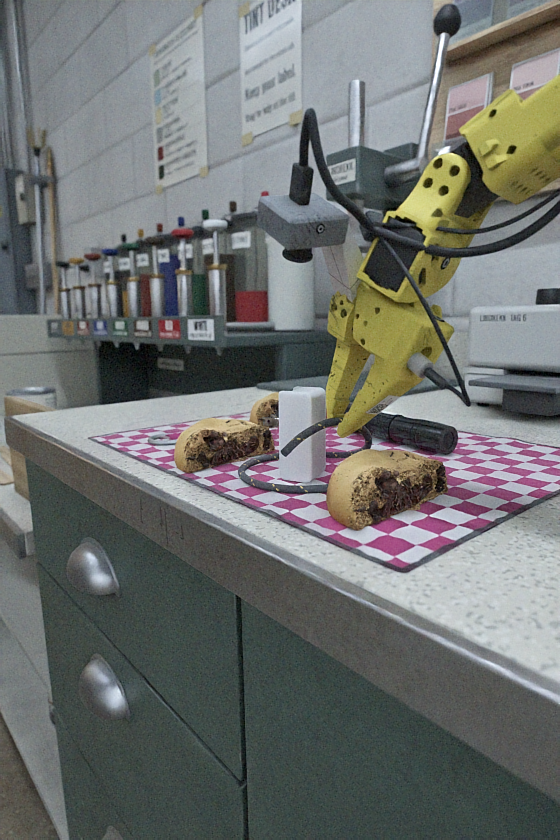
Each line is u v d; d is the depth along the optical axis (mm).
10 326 1589
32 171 2535
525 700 173
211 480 391
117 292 1302
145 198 1735
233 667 354
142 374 1803
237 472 411
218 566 312
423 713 207
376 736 258
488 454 453
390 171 809
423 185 272
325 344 1068
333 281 327
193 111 1463
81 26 1927
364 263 291
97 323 1309
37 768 1090
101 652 562
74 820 765
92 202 2055
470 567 253
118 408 726
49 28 2156
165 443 498
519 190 268
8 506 812
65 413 692
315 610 249
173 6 1472
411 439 466
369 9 992
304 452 375
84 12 1894
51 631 712
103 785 626
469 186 267
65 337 1499
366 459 323
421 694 207
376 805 265
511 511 322
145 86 1642
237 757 367
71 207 2222
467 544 279
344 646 237
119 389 1757
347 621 234
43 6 2174
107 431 576
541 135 235
